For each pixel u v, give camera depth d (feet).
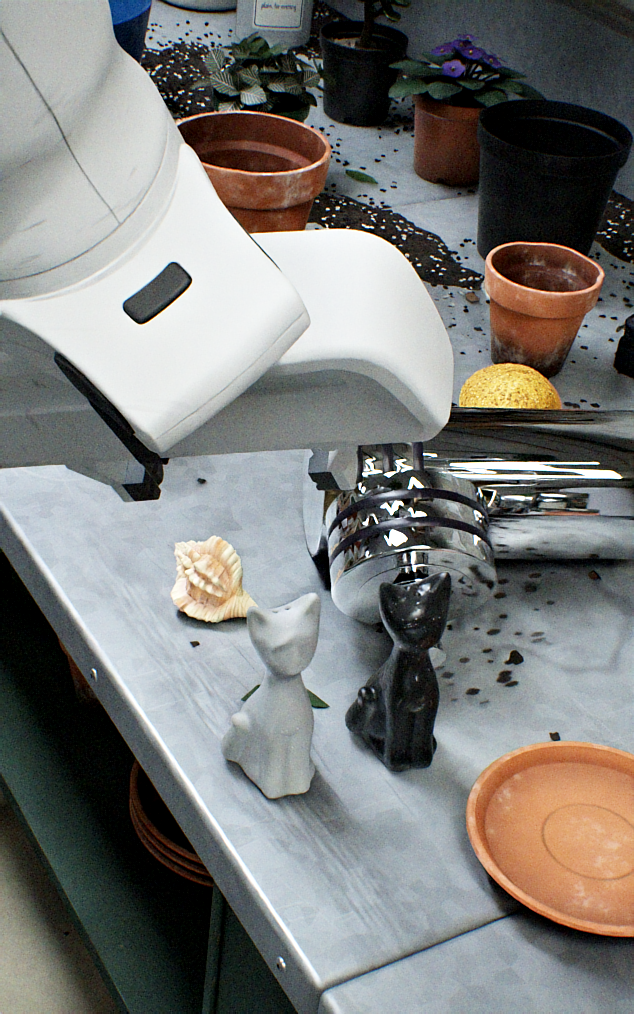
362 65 5.116
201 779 2.678
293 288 1.506
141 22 4.824
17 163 1.384
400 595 2.576
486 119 4.426
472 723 2.864
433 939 2.451
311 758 2.746
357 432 1.842
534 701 2.932
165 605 3.057
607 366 4.047
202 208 1.532
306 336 1.674
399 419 1.805
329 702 2.872
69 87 1.367
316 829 2.609
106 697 2.922
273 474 3.478
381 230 4.568
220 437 1.885
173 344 1.491
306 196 3.959
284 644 2.489
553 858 2.547
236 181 3.862
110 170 1.462
